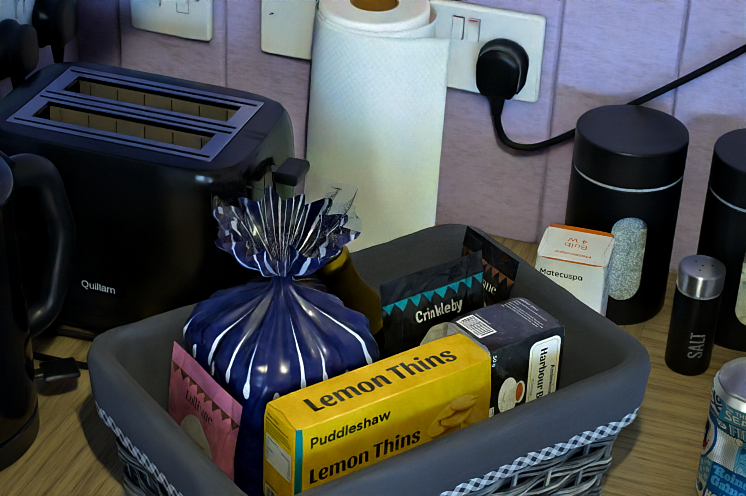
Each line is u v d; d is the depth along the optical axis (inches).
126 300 57.59
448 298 50.58
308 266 45.28
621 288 60.98
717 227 58.46
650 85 61.12
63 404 55.63
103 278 57.46
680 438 55.48
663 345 60.12
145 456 46.93
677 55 60.27
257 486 47.41
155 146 55.66
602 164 58.15
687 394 57.62
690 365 58.31
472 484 46.75
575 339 51.53
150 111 57.82
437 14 62.07
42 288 54.51
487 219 66.03
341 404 45.34
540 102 62.86
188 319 48.43
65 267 54.25
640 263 60.49
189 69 67.13
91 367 48.33
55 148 55.74
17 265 50.74
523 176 64.59
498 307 50.21
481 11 61.45
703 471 52.40
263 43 65.01
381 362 47.13
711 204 58.57
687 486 53.35
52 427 54.55
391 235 61.16
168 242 55.90
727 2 58.70
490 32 61.73
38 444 53.77
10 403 51.78
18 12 61.93
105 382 47.72
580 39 61.14
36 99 58.24
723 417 50.78
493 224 66.05
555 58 61.88
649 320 61.48
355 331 47.44
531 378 49.61
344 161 60.88
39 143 55.88
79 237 56.96
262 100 59.01
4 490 51.76
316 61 60.32
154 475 46.86
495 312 49.94
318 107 60.93
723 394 50.36
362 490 44.01
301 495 43.31
